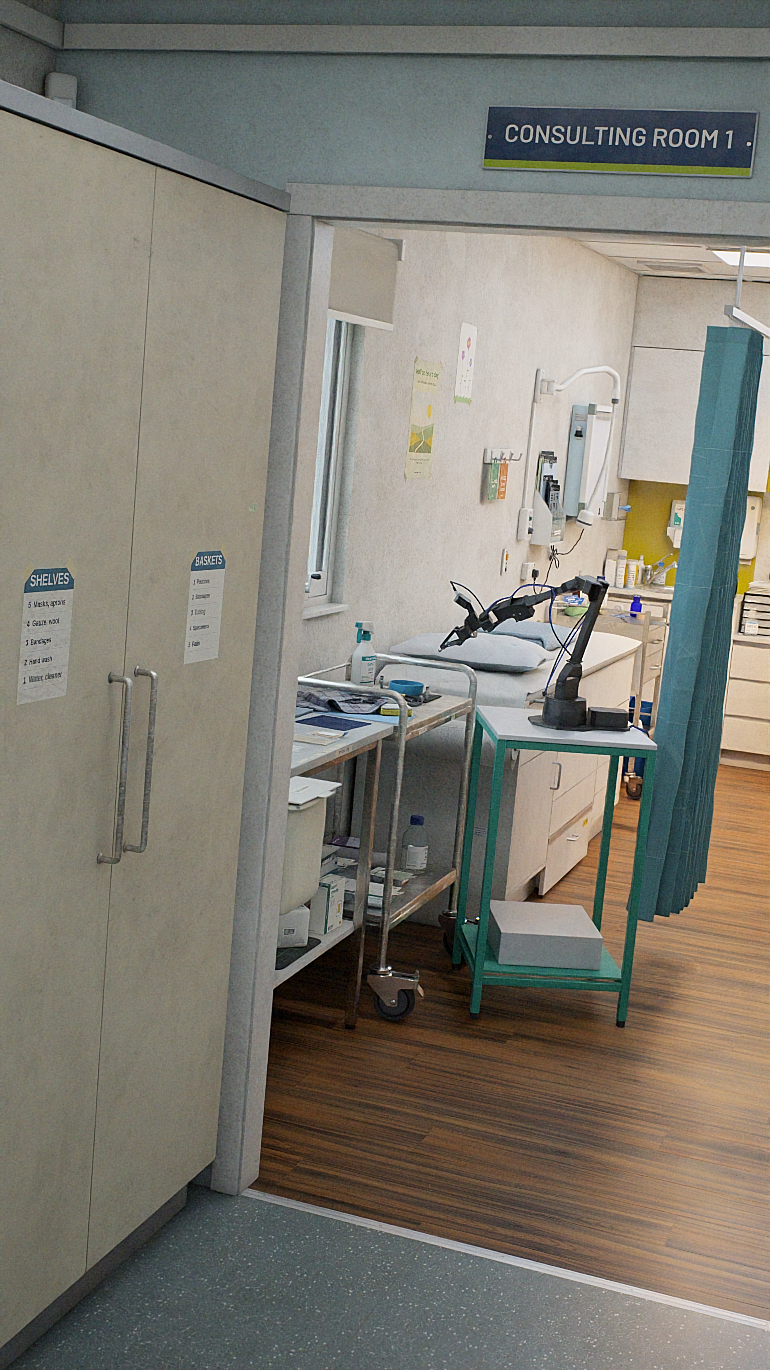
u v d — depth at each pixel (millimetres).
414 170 3300
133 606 2912
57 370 2578
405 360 5818
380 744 4643
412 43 3246
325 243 3442
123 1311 3190
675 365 9135
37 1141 2844
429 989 5148
